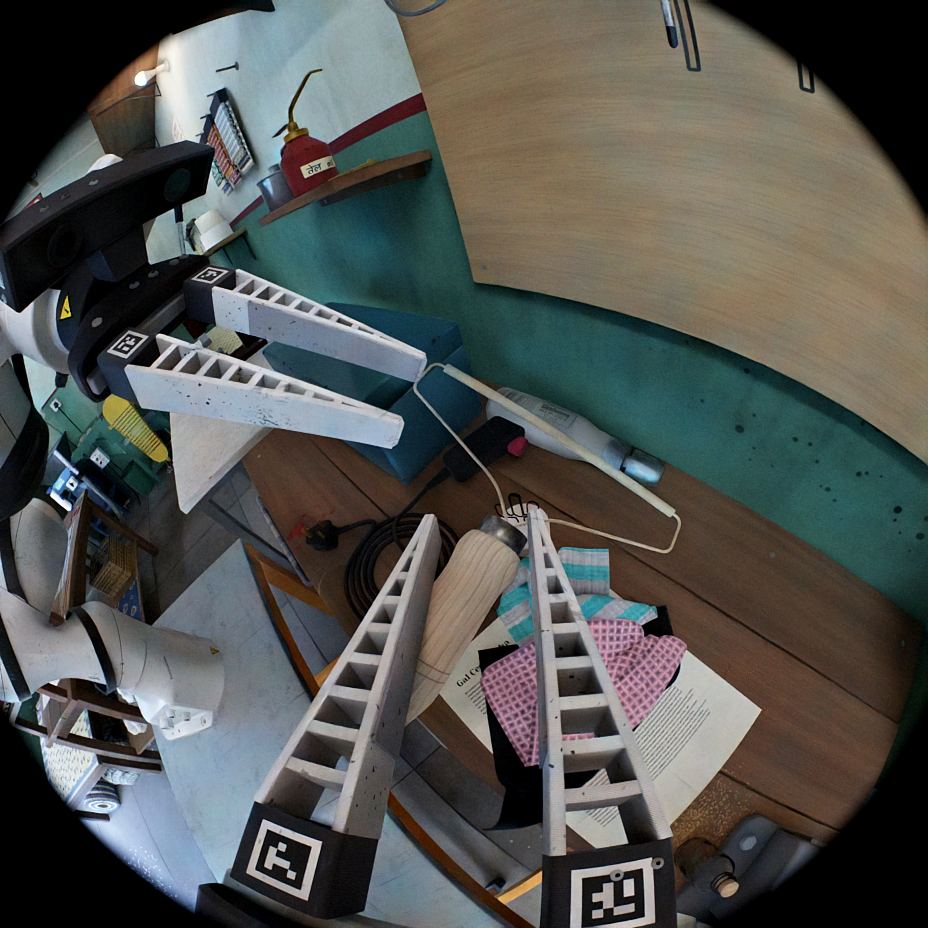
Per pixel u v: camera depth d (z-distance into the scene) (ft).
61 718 1.287
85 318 0.272
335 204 1.651
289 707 1.141
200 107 1.457
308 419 0.400
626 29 0.284
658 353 1.056
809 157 0.269
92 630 0.697
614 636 0.972
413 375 0.521
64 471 5.088
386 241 1.642
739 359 0.825
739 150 0.387
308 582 1.674
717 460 1.146
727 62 0.222
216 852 0.621
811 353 0.583
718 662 0.840
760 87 0.222
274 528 1.966
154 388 0.322
